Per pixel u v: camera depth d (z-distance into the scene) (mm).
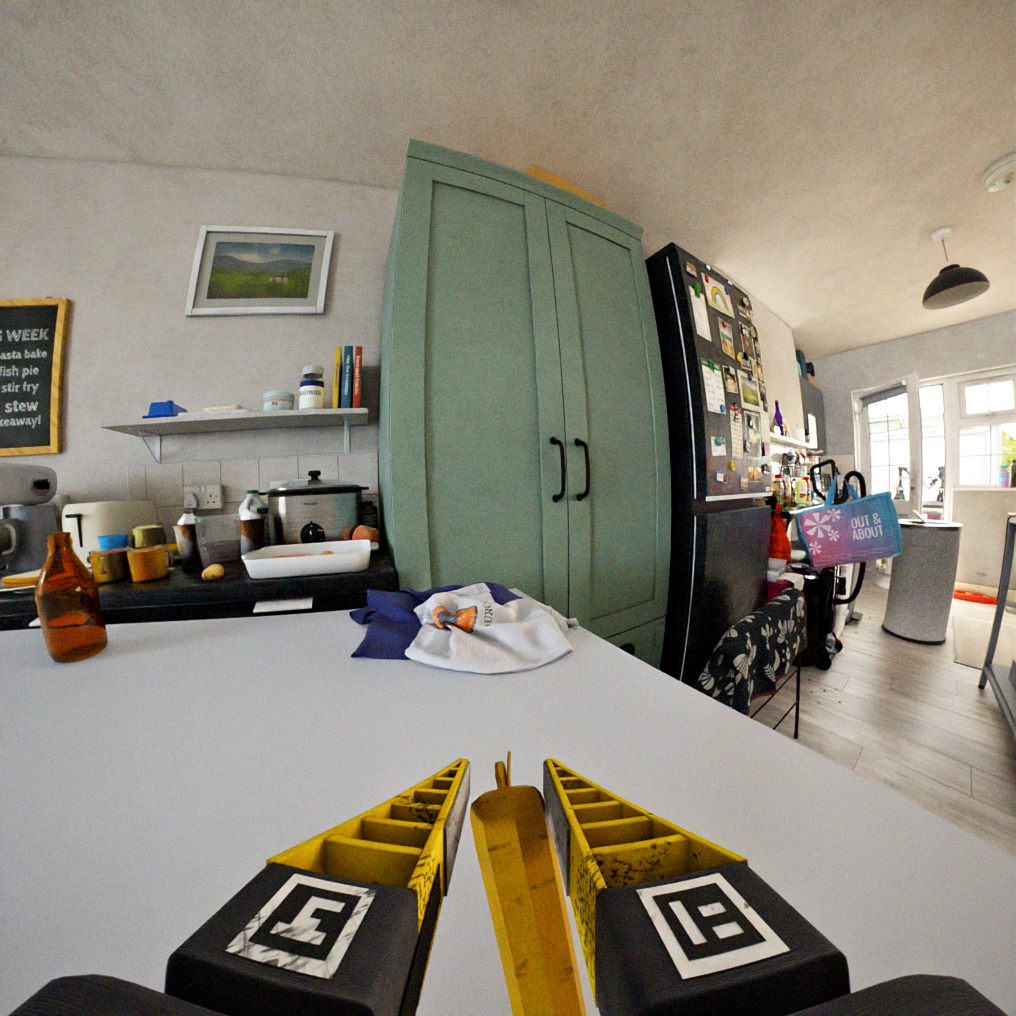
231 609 532
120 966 54
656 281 1014
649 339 988
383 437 876
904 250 1057
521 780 192
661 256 965
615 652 380
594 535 916
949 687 865
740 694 681
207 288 847
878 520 1033
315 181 965
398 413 674
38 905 60
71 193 570
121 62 389
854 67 456
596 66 614
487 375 763
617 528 952
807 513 1369
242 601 535
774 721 1039
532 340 809
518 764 209
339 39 499
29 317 569
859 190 835
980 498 1512
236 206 848
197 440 899
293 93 614
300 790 166
